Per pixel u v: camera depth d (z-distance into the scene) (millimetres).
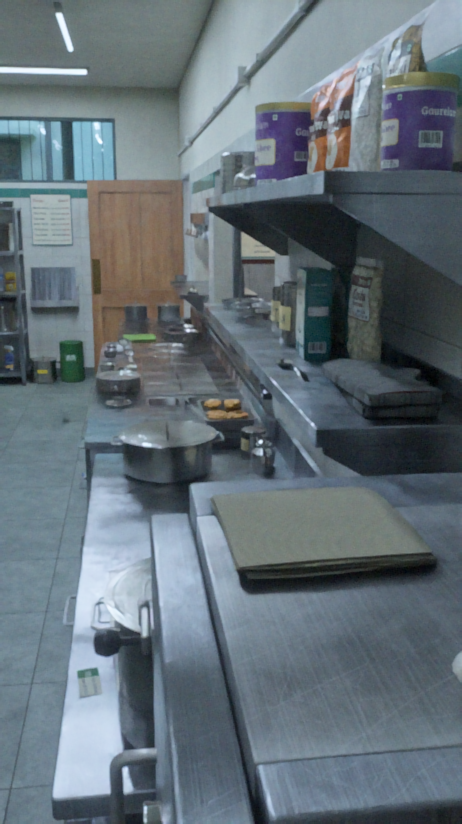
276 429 2931
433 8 1415
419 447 1165
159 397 3693
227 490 902
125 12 5024
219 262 5153
